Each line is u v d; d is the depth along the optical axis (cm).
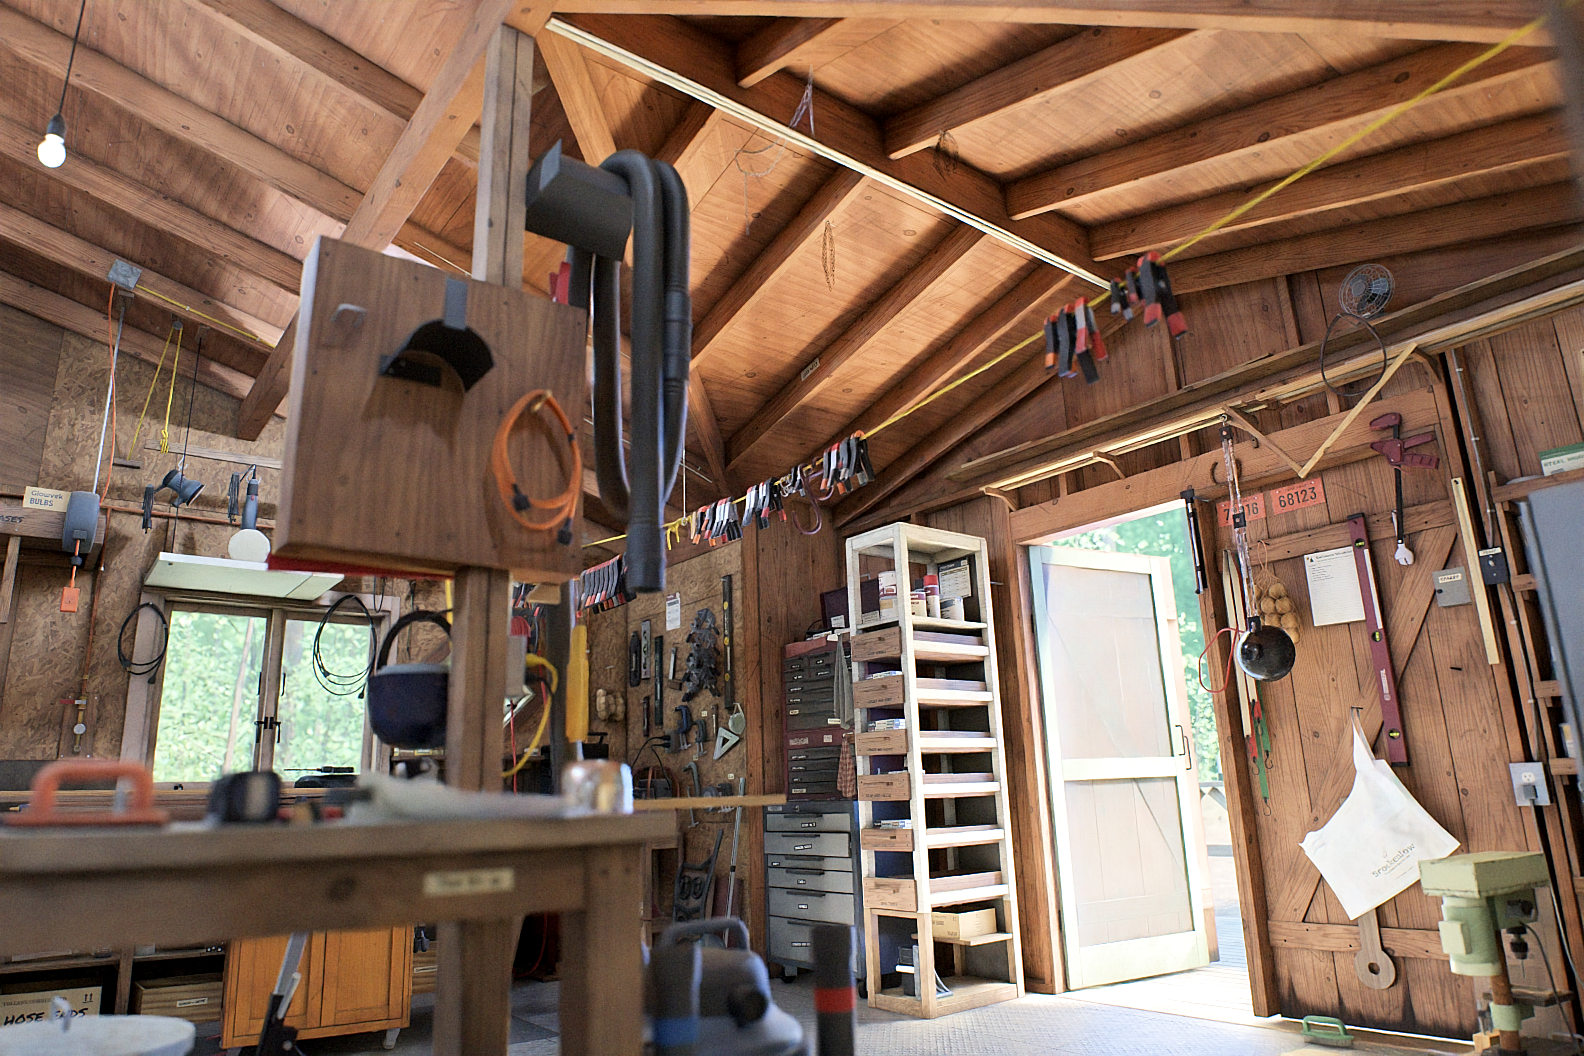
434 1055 184.1
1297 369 372.4
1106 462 446.4
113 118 341.0
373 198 322.6
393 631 214.2
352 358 195.5
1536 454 313.8
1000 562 487.9
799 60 295.6
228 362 497.9
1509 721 302.8
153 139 348.3
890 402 474.3
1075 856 441.0
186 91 323.4
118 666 447.6
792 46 266.2
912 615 429.6
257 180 360.8
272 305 440.3
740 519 529.7
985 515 499.7
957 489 505.1
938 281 387.9
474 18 257.4
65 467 452.0
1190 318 421.9
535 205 240.1
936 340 446.9
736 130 321.1
